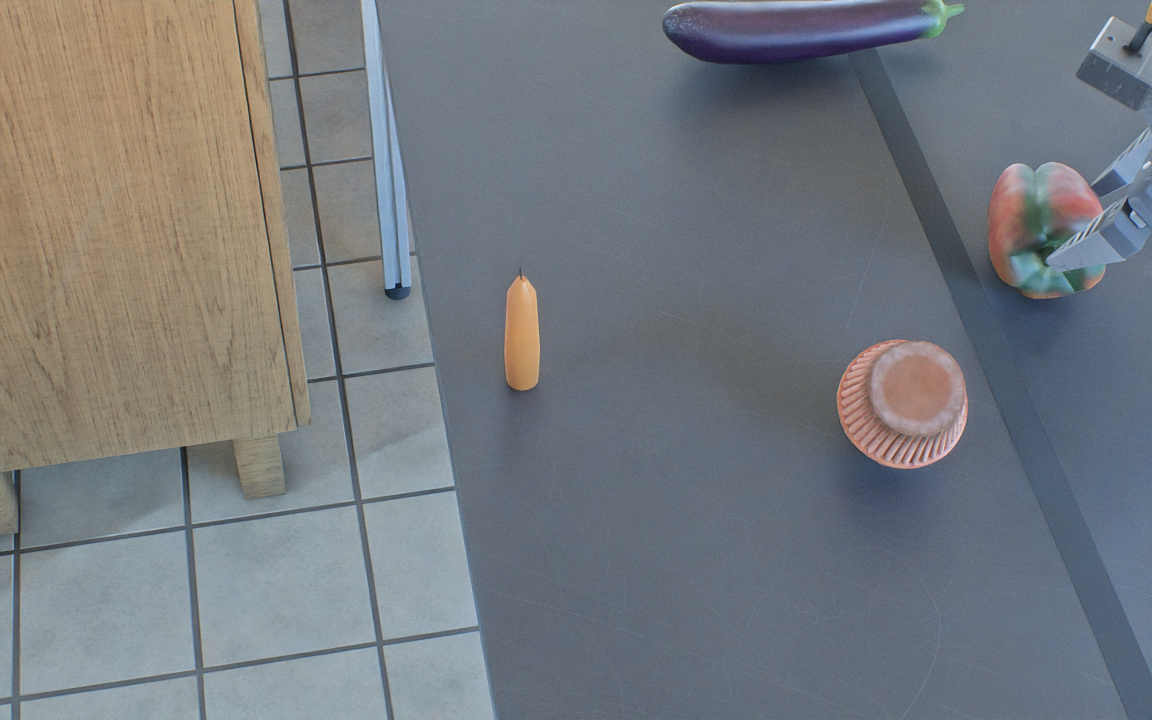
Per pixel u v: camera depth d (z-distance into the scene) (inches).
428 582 81.56
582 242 46.15
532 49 51.43
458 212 46.81
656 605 38.69
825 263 45.82
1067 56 51.80
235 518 83.80
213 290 73.39
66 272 71.00
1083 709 37.11
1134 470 41.45
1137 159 43.84
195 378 76.95
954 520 40.38
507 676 37.41
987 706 37.13
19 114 64.92
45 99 64.68
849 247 46.23
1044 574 39.42
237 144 68.08
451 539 83.21
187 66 64.94
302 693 77.48
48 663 78.16
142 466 85.69
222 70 65.40
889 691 37.34
